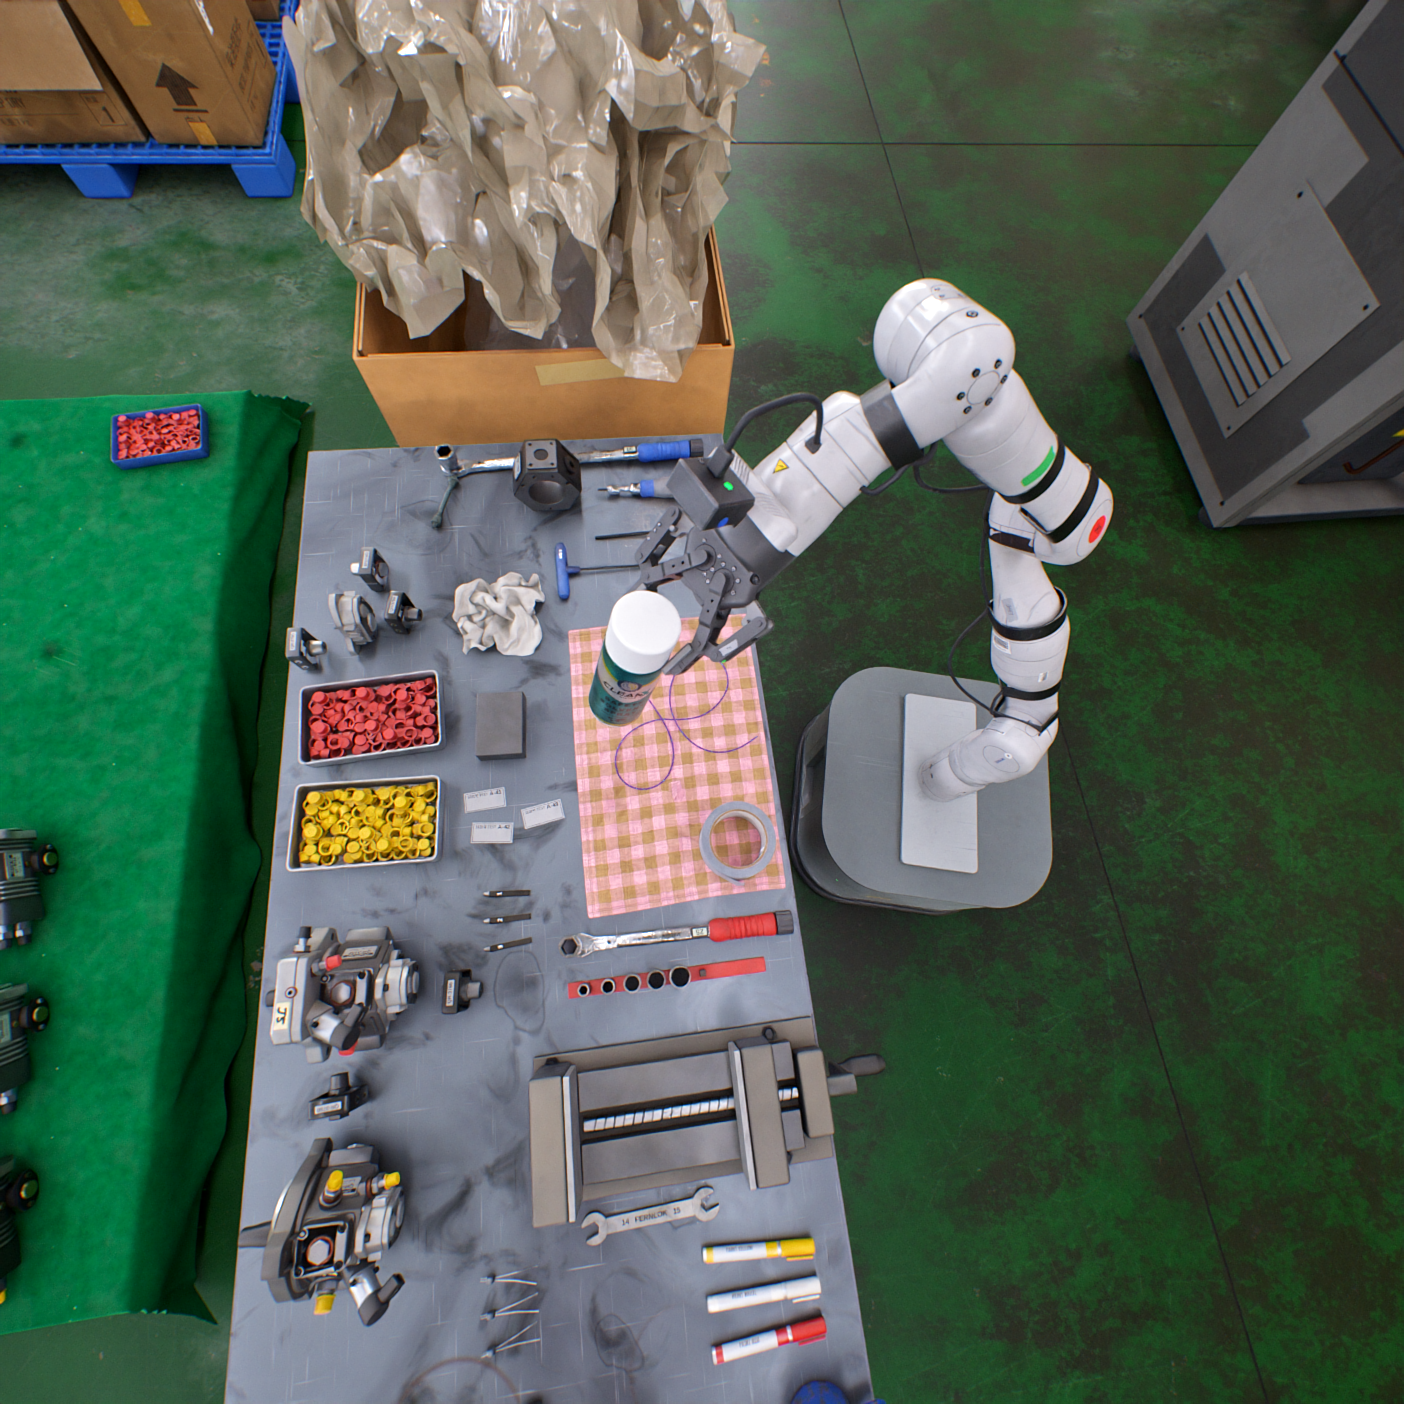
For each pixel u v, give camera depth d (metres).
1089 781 1.633
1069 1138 1.369
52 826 1.278
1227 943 1.527
